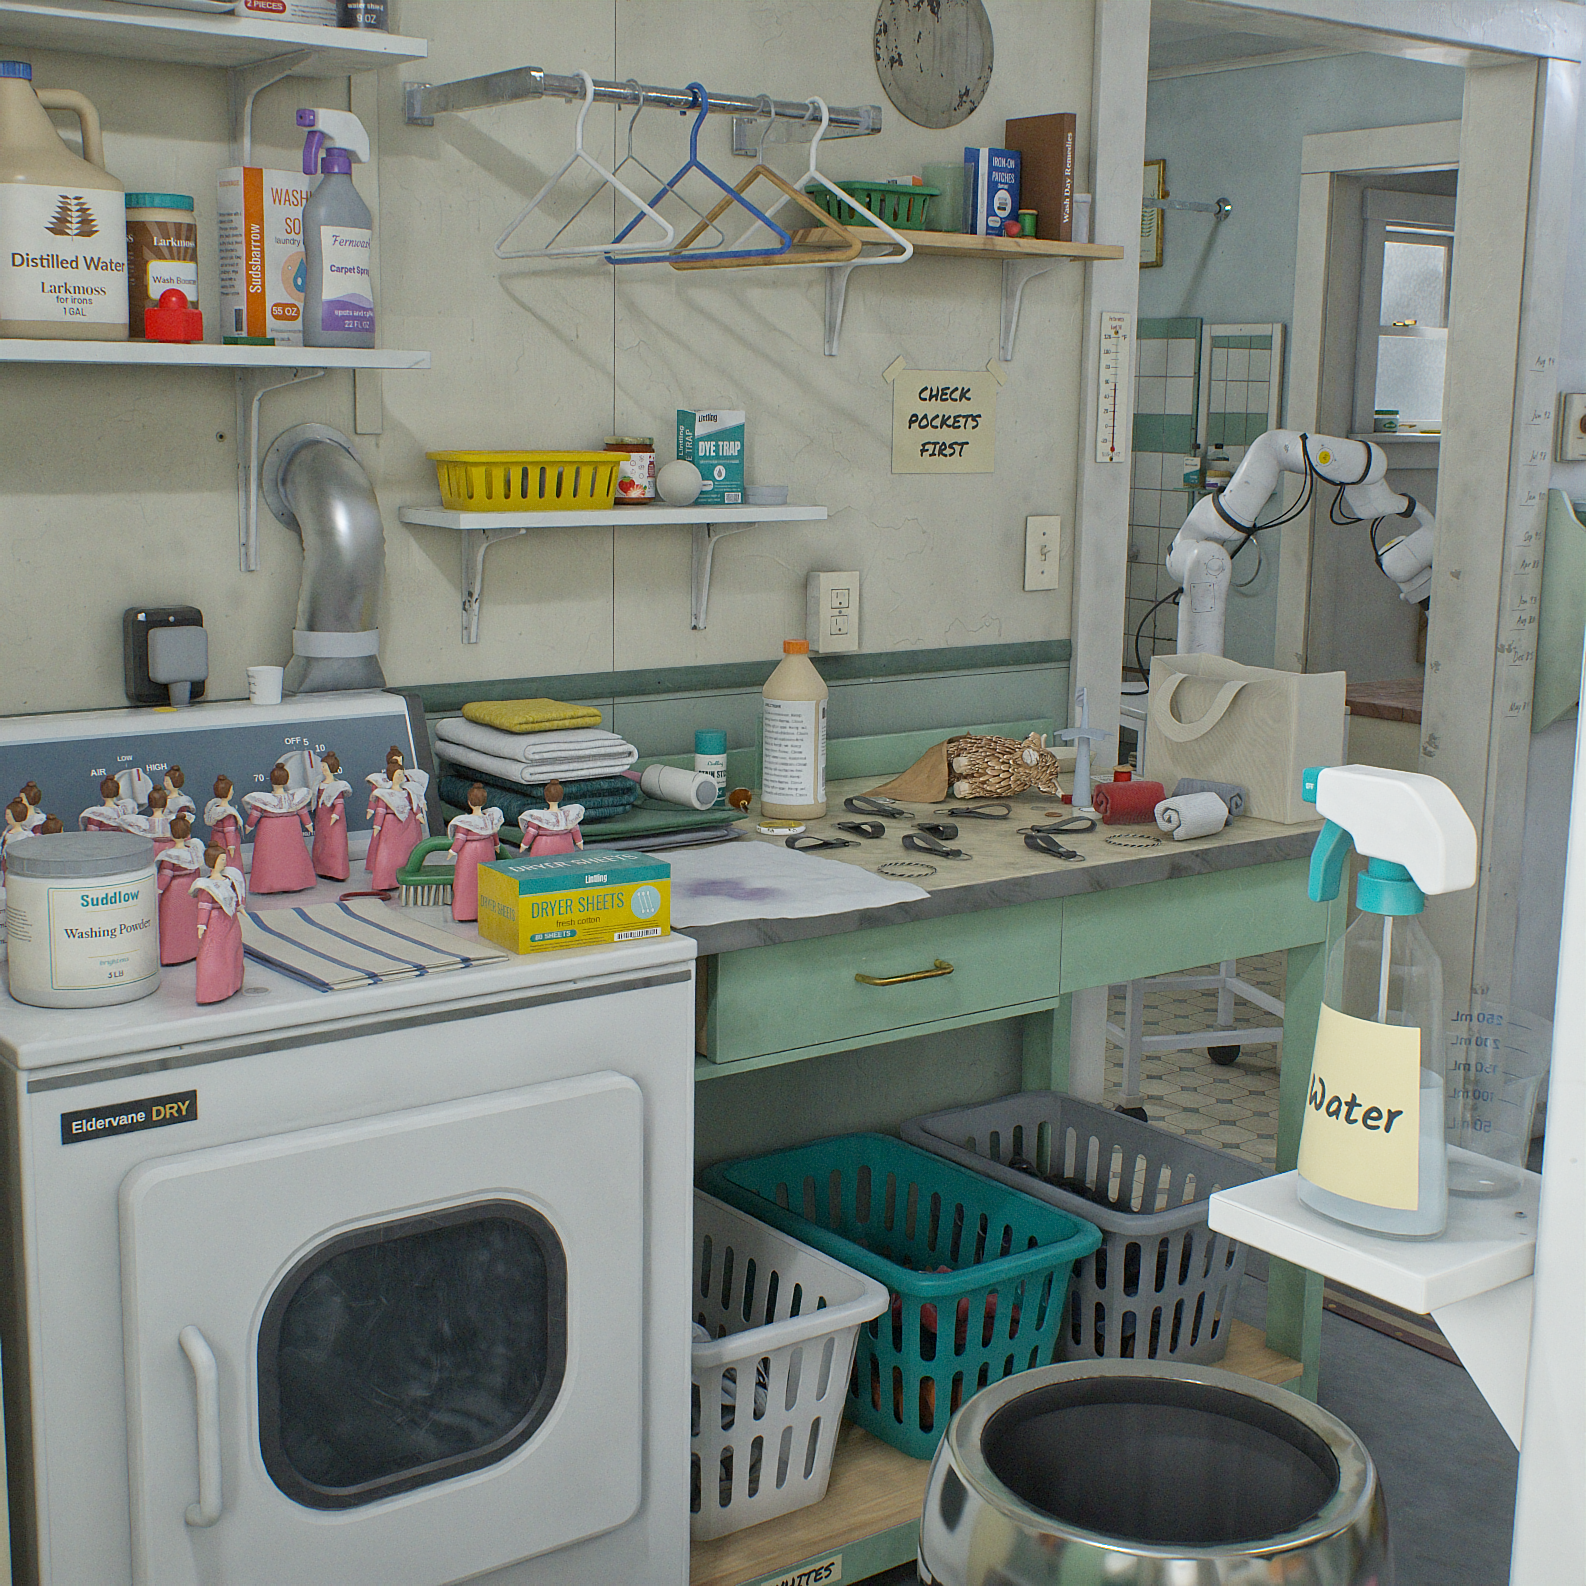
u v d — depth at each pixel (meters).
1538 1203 1.172
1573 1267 1.096
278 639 2.746
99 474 2.583
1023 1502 1.704
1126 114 3.428
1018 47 3.306
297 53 2.455
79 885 1.951
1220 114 6.212
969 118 3.271
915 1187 3.529
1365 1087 1.115
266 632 2.735
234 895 2.003
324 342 2.494
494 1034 2.140
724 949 2.408
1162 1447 1.958
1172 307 6.420
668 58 2.952
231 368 2.658
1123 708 4.413
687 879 2.594
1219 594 4.514
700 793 2.804
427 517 2.756
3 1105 1.903
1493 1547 2.905
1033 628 3.501
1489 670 4.233
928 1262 3.189
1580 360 4.245
